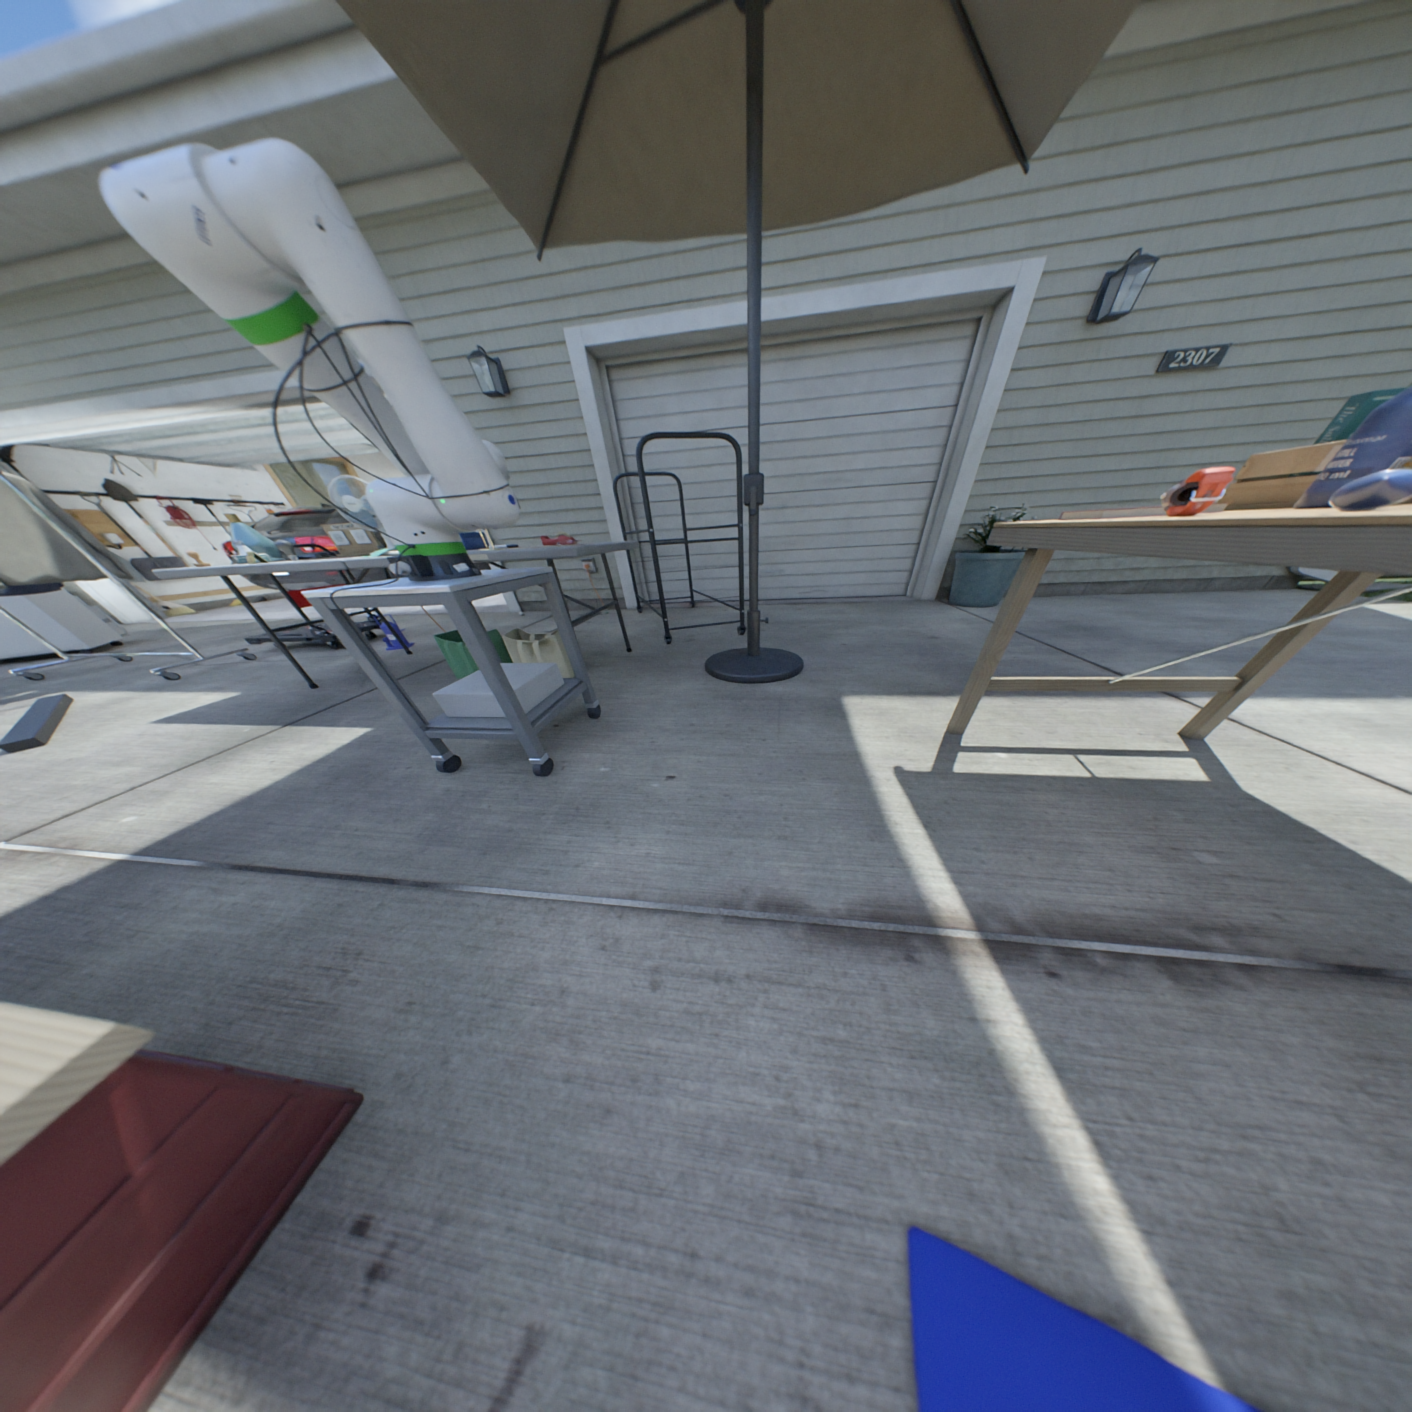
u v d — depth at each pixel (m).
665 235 1.505
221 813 0.998
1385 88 1.552
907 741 1.140
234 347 2.582
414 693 1.750
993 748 1.081
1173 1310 0.313
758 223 0.952
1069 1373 0.284
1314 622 0.836
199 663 2.488
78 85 1.642
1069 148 1.723
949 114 1.187
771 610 3.069
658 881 0.728
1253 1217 0.351
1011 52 1.041
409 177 2.004
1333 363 2.046
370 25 0.830
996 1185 0.376
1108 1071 0.448
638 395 2.650
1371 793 0.839
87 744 1.435
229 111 1.686
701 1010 0.528
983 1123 0.415
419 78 0.937
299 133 1.785
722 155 1.252
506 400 2.593
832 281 2.074
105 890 0.781
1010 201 1.840
